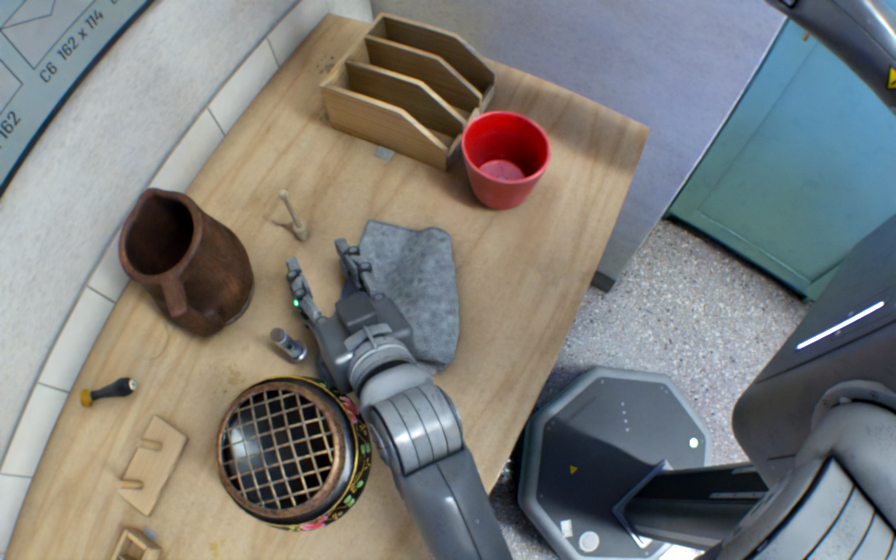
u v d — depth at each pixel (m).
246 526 0.621
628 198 1.118
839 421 0.219
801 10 0.298
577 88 0.895
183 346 0.686
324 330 0.529
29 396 0.605
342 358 0.505
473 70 0.714
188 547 0.618
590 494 1.202
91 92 0.496
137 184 0.652
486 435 0.629
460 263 0.685
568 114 0.733
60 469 0.655
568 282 0.668
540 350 0.649
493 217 0.698
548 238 0.685
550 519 1.196
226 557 0.613
